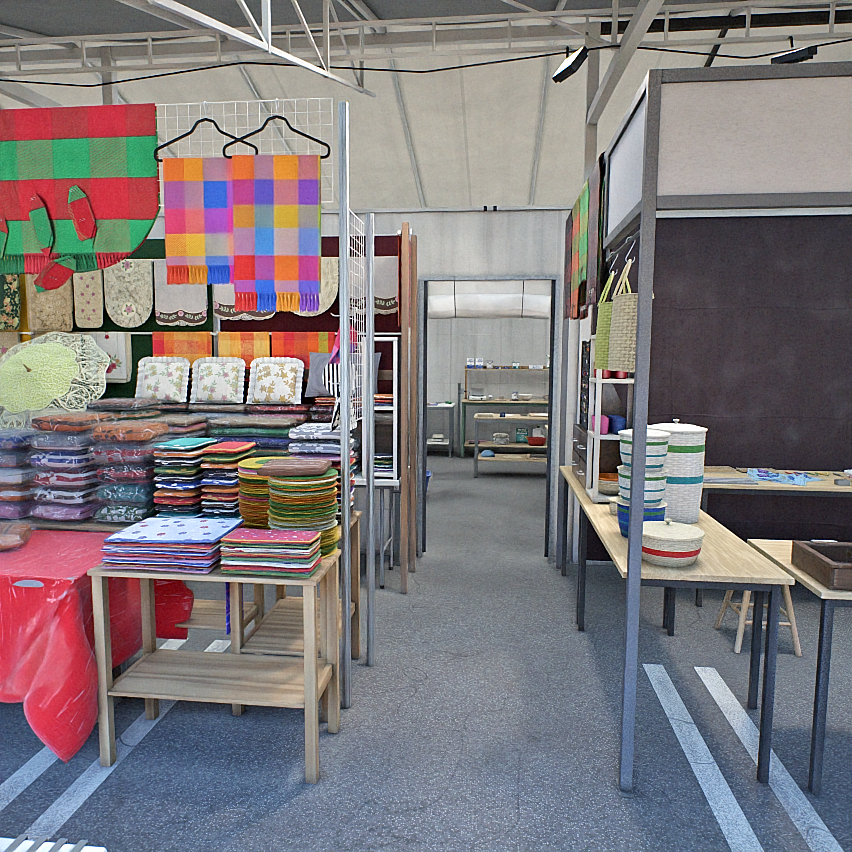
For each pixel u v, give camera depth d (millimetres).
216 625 3010
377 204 7430
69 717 2305
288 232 2650
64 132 2732
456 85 5312
